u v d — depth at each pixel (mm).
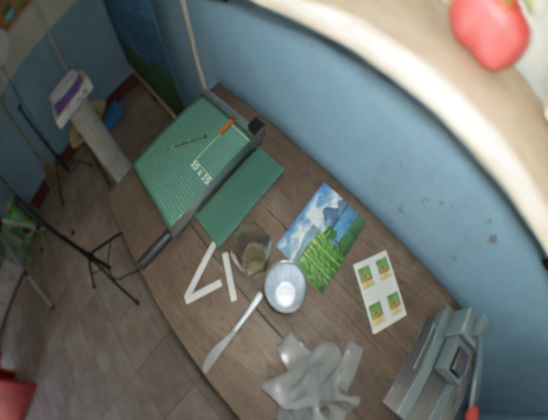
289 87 540
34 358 959
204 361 451
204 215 566
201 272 533
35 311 1126
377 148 448
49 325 1104
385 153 438
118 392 1006
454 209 362
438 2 179
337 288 516
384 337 467
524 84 134
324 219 578
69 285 1249
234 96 757
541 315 231
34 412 744
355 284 518
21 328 1031
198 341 474
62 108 724
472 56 133
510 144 95
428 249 484
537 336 251
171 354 1131
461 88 111
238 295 515
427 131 329
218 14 538
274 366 455
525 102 119
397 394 373
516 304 298
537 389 263
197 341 474
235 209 571
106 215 1471
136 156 1667
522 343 305
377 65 332
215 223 558
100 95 1743
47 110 1259
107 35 1469
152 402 1010
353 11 141
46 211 1506
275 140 677
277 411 417
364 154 489
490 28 93
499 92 117
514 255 270
